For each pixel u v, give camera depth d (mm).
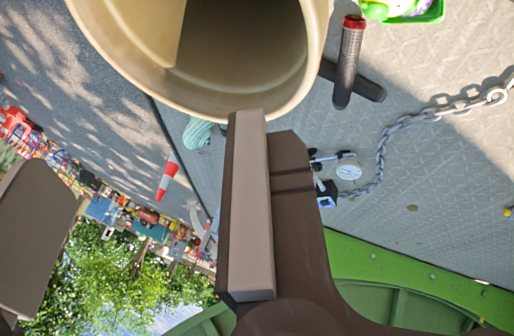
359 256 1106
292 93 239
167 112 815
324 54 429
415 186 649
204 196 1512
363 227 1025
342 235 1143
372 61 402
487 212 606
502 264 827
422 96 416
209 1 341
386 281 1061
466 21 281
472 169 504
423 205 711
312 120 594
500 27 263
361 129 554
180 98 326
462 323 1059
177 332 1010
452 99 392
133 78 305
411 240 958
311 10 155
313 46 179
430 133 477
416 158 557
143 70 311
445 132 458
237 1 351
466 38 299
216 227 1125
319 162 681
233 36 342
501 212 579
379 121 511
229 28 345
